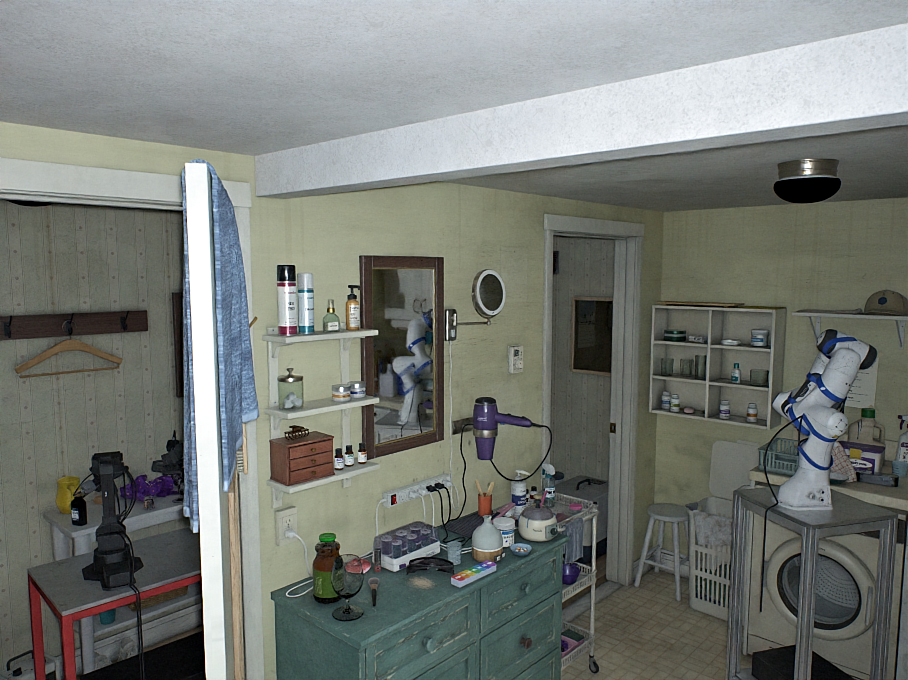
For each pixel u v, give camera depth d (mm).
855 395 3471
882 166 2287
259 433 2164
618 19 945
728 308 3689
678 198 3309
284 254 2183
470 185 2800
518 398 3155
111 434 3215
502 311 3021
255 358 2134
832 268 3498
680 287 4047
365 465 2341
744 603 3576
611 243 4705
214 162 1988
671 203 3558
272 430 2184
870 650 2957
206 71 1193
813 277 3560
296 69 1181
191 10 912
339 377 2382
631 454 3982
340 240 2342
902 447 3234
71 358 3063
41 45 1055
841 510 2630
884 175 2505
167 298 3363
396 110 1484
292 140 1828
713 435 3984
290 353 2227
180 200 1903
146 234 3266
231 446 1376
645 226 3928
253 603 2176
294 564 2300
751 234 3752
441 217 2696
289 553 2282
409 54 1099
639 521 4144
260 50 1079
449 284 2758
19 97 1372
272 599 2212
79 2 885
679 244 4030
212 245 1244
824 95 1035
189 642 2980
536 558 2530
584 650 3110
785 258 3644
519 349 3089
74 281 3049
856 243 3417
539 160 1401
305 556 2247
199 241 1161
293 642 2171
